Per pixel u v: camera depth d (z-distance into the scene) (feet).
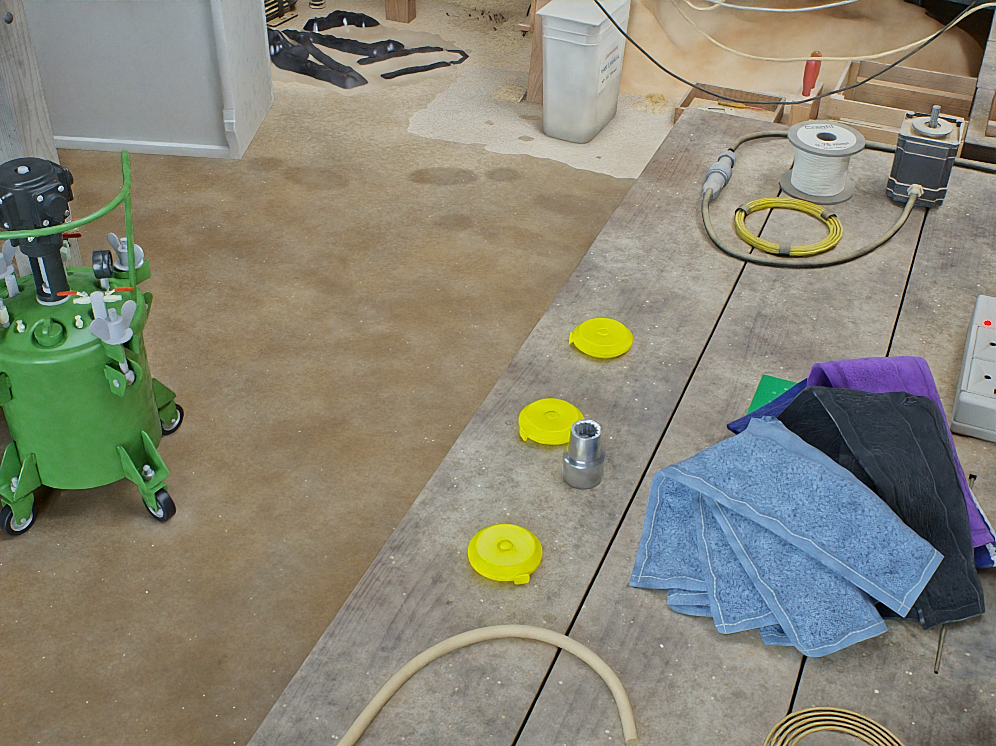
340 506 6.838
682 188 4.030
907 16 11.423
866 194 4.016
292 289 8.591
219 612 6.204
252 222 9.324
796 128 3.986
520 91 11.202
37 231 5.189
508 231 9.271
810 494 2.555
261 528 6.690
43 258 6.002
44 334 5.972
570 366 3.237
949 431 2.823
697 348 3.310
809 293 3.536
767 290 3.546
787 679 2.420
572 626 2.529
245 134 10.231
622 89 11.316
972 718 2.353
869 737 2.309
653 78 11.370
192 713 5.708
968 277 3.619
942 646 2.483
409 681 2.403
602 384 3.177
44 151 6.803
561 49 9.992
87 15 9.567
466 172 10.018
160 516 6.682
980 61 11.573
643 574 2.619
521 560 2.609
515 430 3.023
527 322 8.307
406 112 10.907
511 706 2.358
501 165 10.124
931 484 2.611
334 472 7.064
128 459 6.457
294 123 10.697
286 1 12.615
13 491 6.491
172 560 6.489
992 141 4.415
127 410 6.416
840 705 2.373
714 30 11.459
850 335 3.370
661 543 2.683
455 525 2.753
